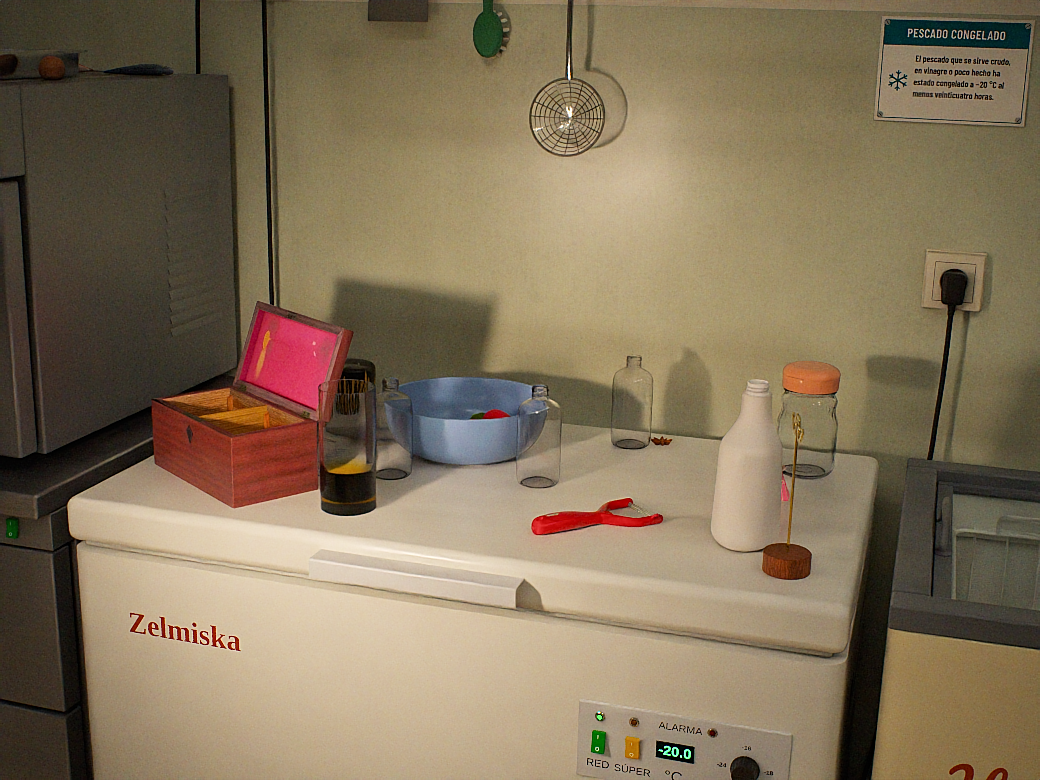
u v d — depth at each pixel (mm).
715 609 1504
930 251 1967
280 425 1828
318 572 1610
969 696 1471
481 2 2090
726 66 2002
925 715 1492
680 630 1528
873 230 1995
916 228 1975
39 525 1796
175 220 2097
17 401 1781
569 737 1604
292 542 1651
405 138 2182
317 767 1728
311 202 2260
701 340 2115
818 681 1492
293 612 1680
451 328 2239
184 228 2128
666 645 1537
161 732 1792
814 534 1673
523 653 1596
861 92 1952
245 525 1672
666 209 2081
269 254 2263
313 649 1685
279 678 1712
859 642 1953
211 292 2230
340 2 2160
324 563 1604
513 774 1641
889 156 1962
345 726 1699
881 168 1970
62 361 1862
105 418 1976
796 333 2067
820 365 1874
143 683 1781
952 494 1891
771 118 2000
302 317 1845
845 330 2043
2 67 1871
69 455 1920
